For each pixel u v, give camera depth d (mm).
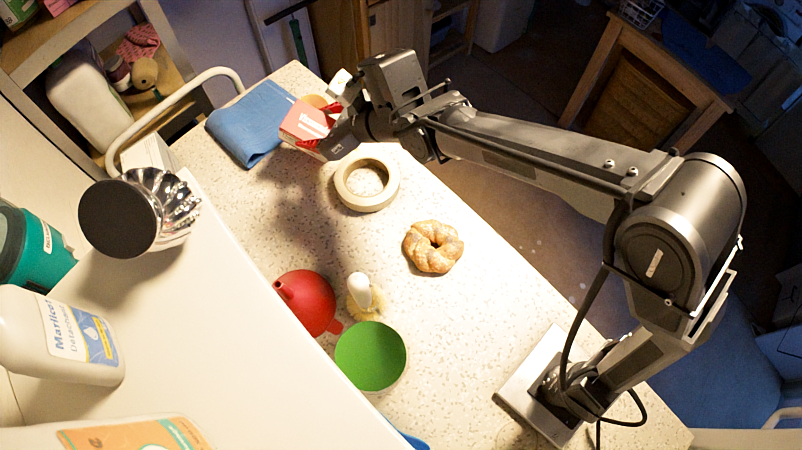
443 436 494
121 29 963
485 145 263
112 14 495
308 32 1556
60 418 175
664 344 222
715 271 210
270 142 686
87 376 155
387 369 417
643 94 1326
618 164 208
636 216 176
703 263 150
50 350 129
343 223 628
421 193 650
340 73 440
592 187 198
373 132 470
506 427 497
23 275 223
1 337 104
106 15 487
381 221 629
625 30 1169
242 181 663
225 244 227
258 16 1302
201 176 669
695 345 199
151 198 186
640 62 1276
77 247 464
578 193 233
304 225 627
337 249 610
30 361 115
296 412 188
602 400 329
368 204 613
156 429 138
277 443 181
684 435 467
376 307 552
